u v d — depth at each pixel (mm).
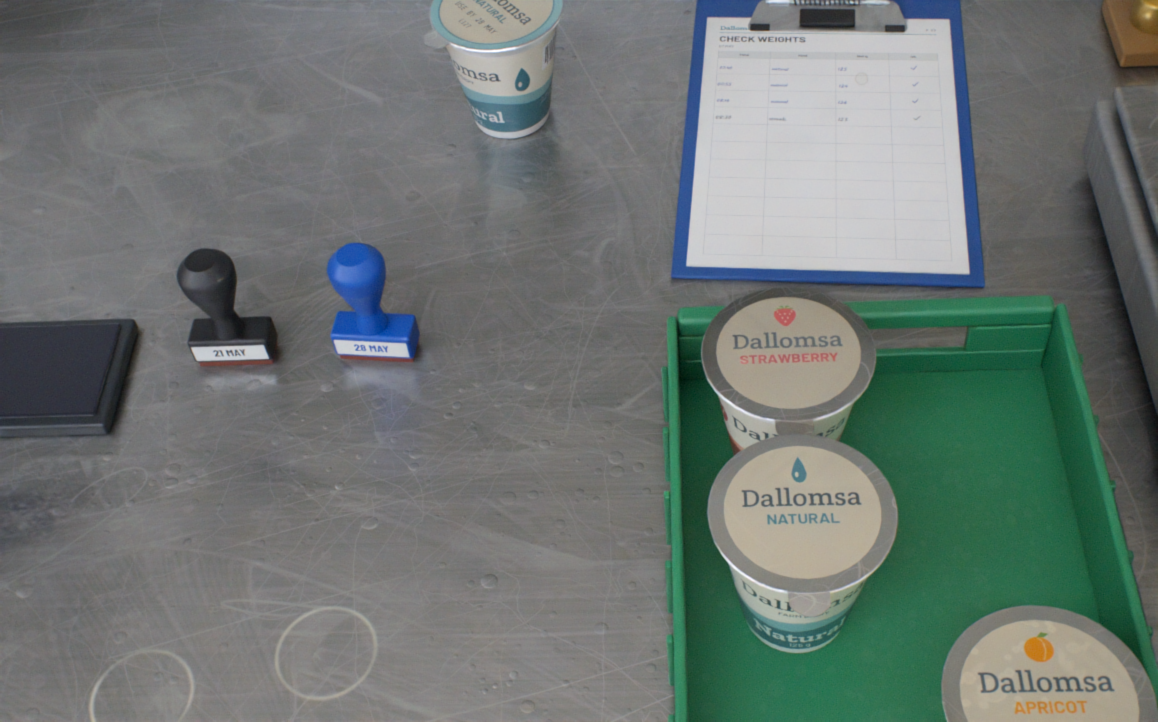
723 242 784
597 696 626
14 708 642
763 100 854
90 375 746
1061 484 671
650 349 746
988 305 683
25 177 863
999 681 527
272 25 939
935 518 664
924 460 685
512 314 767
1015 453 683
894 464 684
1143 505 666
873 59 870
